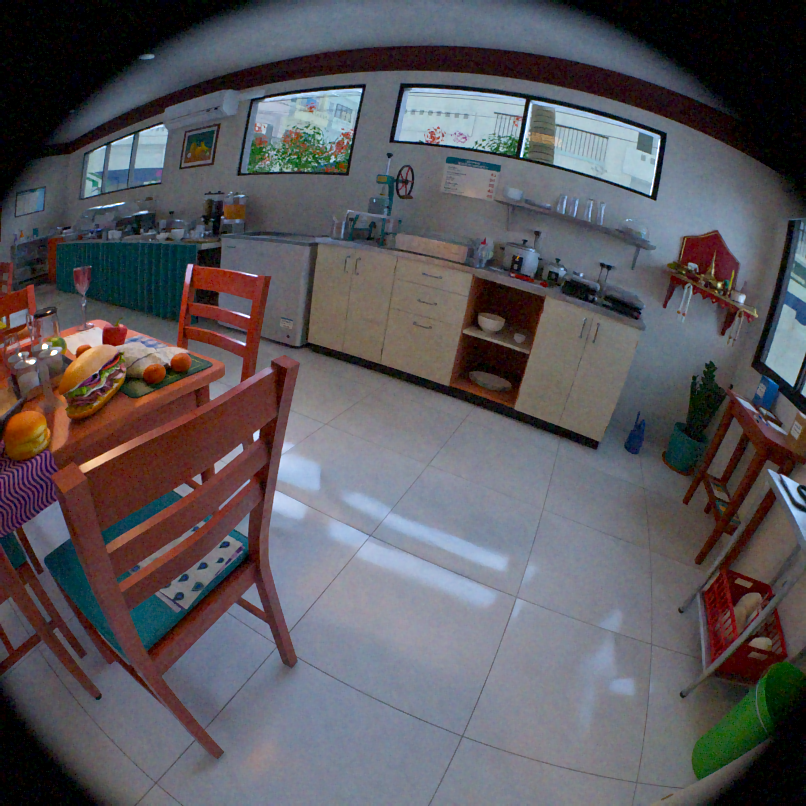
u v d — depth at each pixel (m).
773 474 1.046
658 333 2.508
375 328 2.783
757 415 1.546
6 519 0.458
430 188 2.735
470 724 0.998
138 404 0.727
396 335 2.743
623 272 2.444
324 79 2.535
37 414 0.536
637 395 2.764
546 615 1.384
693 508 2.147
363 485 1.872
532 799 0.786
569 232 2.487
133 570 0.728
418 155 2.639
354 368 2.984
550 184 2.379
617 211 2.266
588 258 2.513
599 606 1.440
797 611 0.963
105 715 0.748
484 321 2.560
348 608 1.303
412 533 1.663
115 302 3.660
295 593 1.313
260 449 0.667
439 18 1.566
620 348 2.168
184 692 0.909
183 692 0.908
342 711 0.985
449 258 2.402
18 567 0.637
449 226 2.822
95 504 0.358
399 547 1.585
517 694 1.096
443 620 1.320
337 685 1.055
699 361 2.436
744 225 1.841
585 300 2.212
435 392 2.853
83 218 3.793
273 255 2.816
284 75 2.598
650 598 1.491
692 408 2.357
